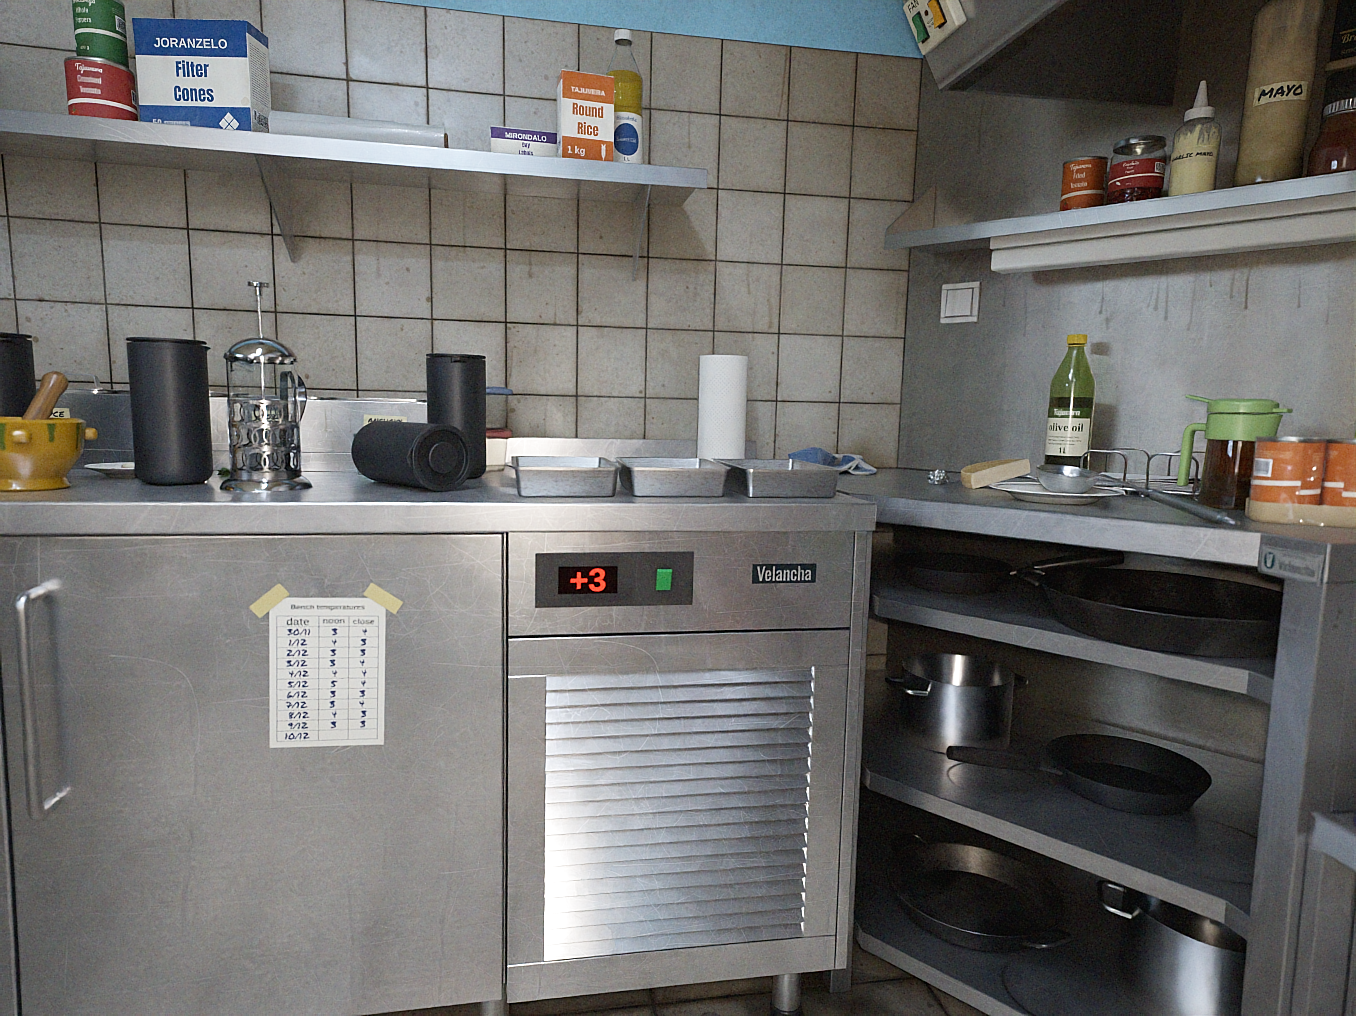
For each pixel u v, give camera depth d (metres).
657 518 1.216
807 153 1.886
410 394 1.802
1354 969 1.022
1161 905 1.481
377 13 1.700
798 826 1.357
